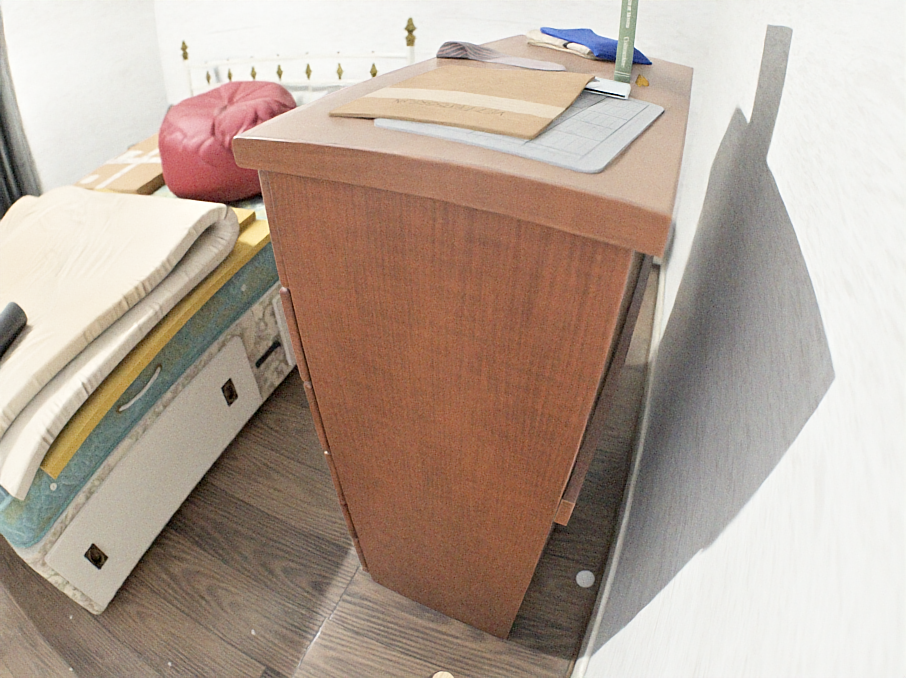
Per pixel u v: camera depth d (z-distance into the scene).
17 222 1.361
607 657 0.789
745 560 0.394
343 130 0.435
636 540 0.995
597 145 0.406
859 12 0.269
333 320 0.575
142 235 1.092
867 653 0.157
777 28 0.575
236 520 1.283
